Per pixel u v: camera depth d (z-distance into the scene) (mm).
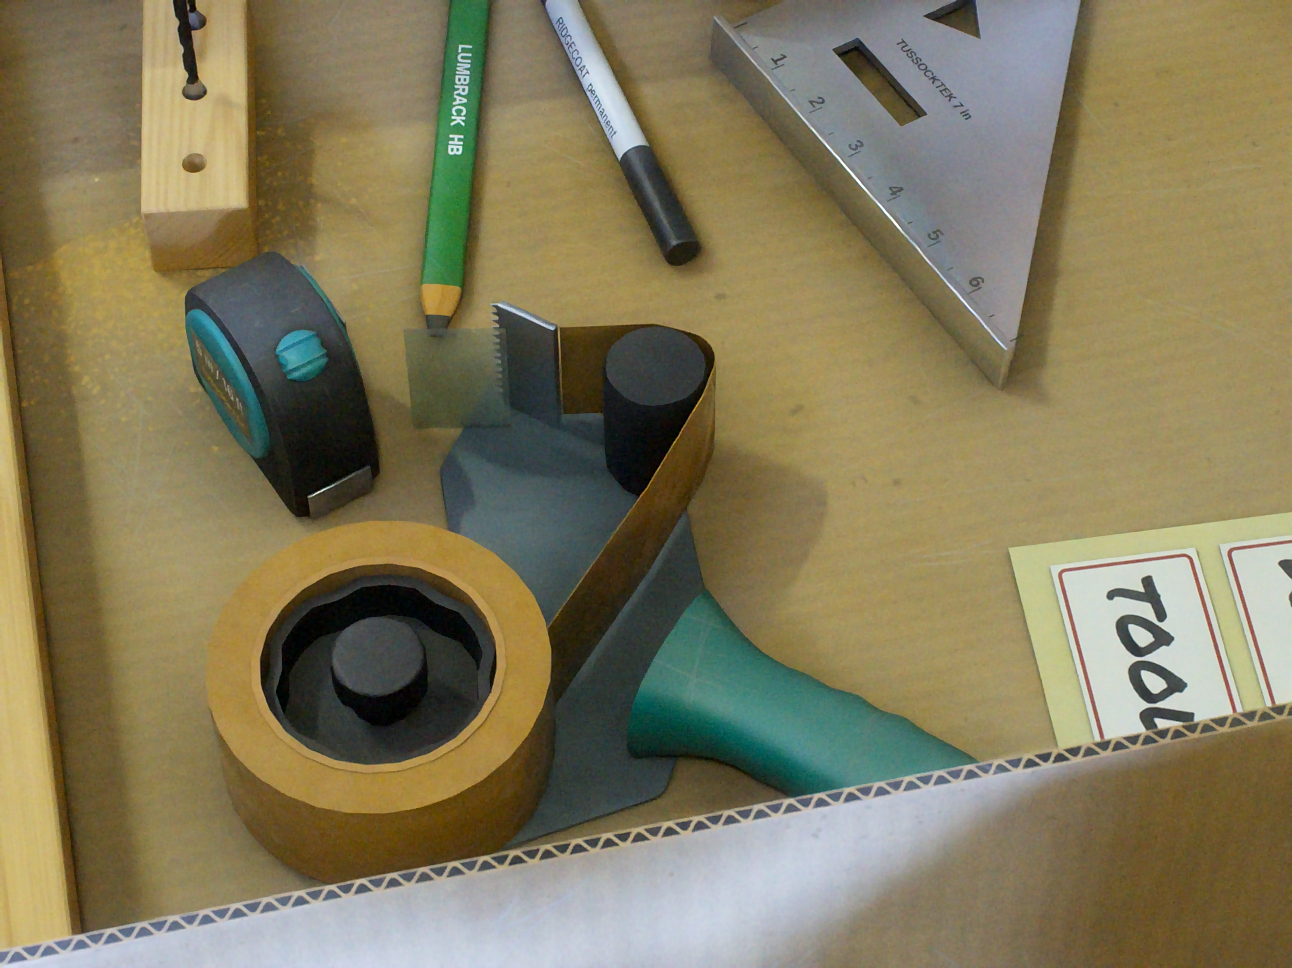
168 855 1098
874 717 1079
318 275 1235
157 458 1189
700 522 1171
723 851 859
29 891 1047
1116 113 1276
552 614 1147
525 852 846
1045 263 1235
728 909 883
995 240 1225
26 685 1090
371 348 1216
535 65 1292
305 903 838
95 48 1299
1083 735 1119
